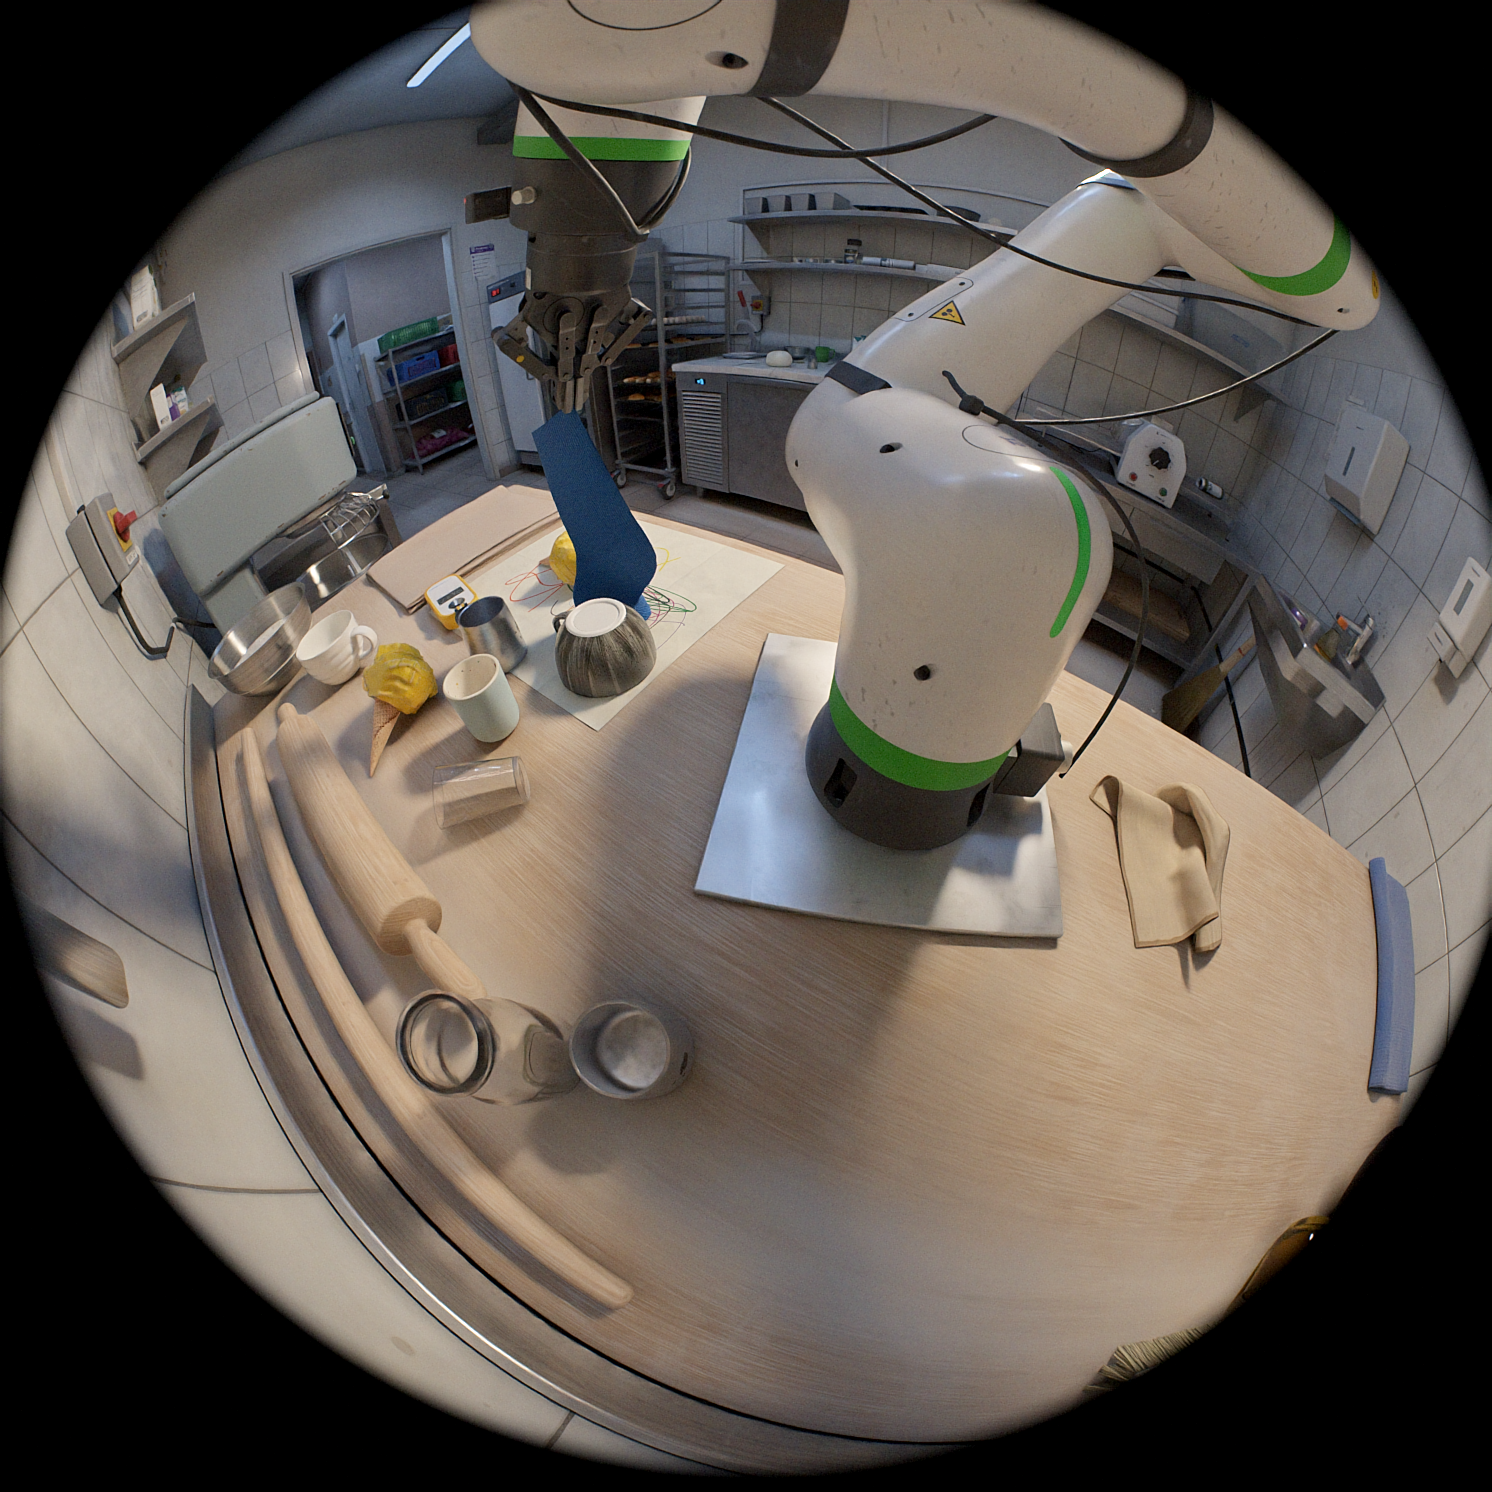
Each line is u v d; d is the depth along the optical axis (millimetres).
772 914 292
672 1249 141
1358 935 176
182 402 378
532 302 203
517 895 291
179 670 350
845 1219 156
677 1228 151
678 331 2456
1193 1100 156
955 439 178
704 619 490
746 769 358
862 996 254
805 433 295
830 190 1363
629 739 386
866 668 242
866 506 207
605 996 251
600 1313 97
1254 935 232
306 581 781
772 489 2260
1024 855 306
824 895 292
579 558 440
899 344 251
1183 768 363
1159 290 152
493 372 2569
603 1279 110
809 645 453
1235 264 70
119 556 146
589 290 201
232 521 426
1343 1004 136
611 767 367
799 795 343
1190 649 1560
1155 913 267
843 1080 219
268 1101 108
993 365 240
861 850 314
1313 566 731
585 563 446
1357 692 443
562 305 219
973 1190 159
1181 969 232
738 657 453
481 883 294
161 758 220
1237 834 304
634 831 330
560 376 279
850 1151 188
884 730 254
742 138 88
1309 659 530
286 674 413
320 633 420
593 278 193
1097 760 373
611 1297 99
